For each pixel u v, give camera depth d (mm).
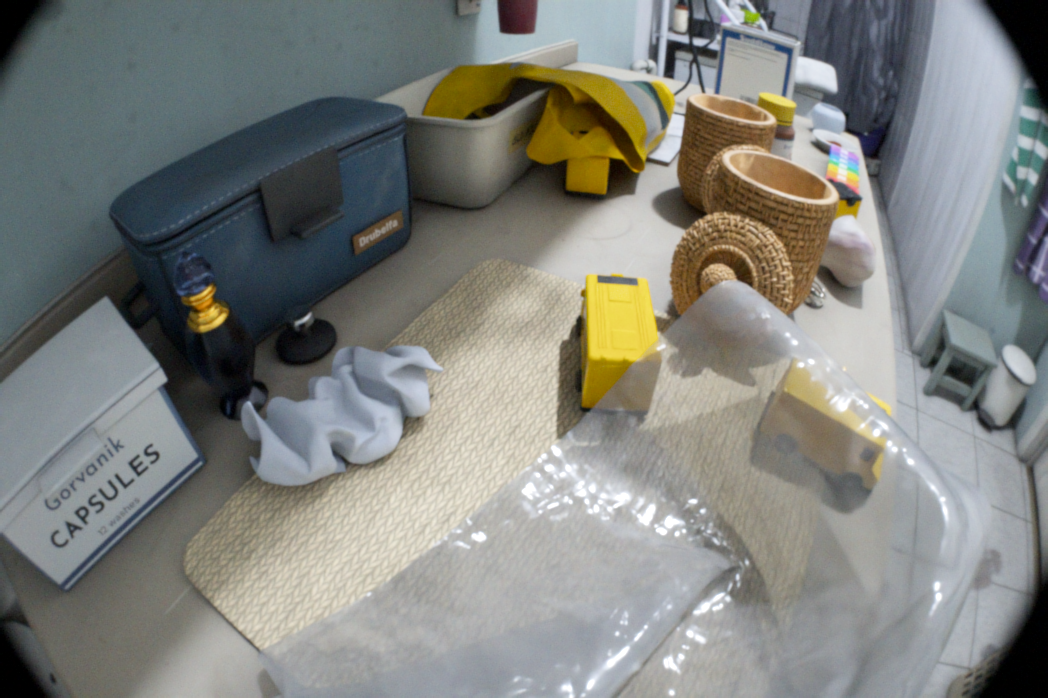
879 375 322
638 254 425
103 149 312
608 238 442
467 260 415
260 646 189
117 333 230
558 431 288
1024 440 1190
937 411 1411
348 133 327
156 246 247
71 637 167
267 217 296
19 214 256
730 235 305
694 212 485
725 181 316
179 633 188
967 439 1304
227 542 228
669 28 1434
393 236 410
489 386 312
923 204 1843
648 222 466
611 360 267
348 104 374
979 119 1178
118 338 227
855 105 2796
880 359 334
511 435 286
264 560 223
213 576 212
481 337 344
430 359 301
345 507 249
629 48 1249
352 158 338
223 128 419
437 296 381
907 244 2017
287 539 233
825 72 1149
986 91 1090
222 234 279
